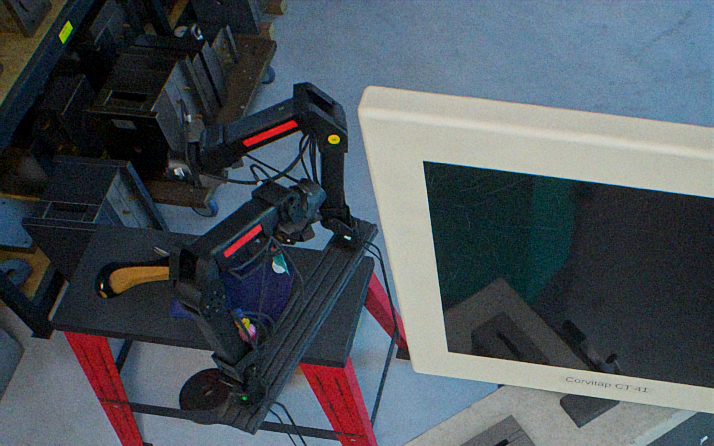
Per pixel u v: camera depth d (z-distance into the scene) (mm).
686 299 675
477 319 749
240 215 1442
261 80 2880
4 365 2416
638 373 799
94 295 1896
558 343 768
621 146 532
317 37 3177
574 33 3232
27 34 2313
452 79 3092
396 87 3064
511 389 934
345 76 3083
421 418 2449
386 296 2147
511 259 658
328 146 1617
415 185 594
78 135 2590
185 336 1854
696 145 530
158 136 2433
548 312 722
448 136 544
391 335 2445
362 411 2052
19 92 2233
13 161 2488
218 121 2757
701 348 741
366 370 2516
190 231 2732
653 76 3137
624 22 3273
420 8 3272
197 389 2436
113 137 2461
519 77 3109
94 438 2384
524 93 3071
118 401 2126
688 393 824
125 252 1954
